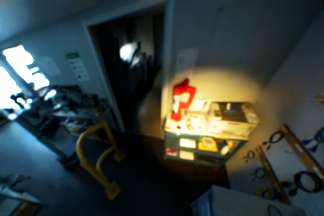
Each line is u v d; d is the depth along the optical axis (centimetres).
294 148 78.8
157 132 260.2
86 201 180.8
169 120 158.6
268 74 109.2
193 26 103.3
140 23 472.6
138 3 104.3
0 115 443.9
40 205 174.2
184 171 185.2
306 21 81.5
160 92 396.3
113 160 227.6
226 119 115.6
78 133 282.3
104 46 275.2
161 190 171.4
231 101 138.7
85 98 223.9
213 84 132.0
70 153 230.5
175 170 189.2
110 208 167.1
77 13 128.0
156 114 309.7
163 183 178.1
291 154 82.1
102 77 178.9
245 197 79.5
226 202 79.6
